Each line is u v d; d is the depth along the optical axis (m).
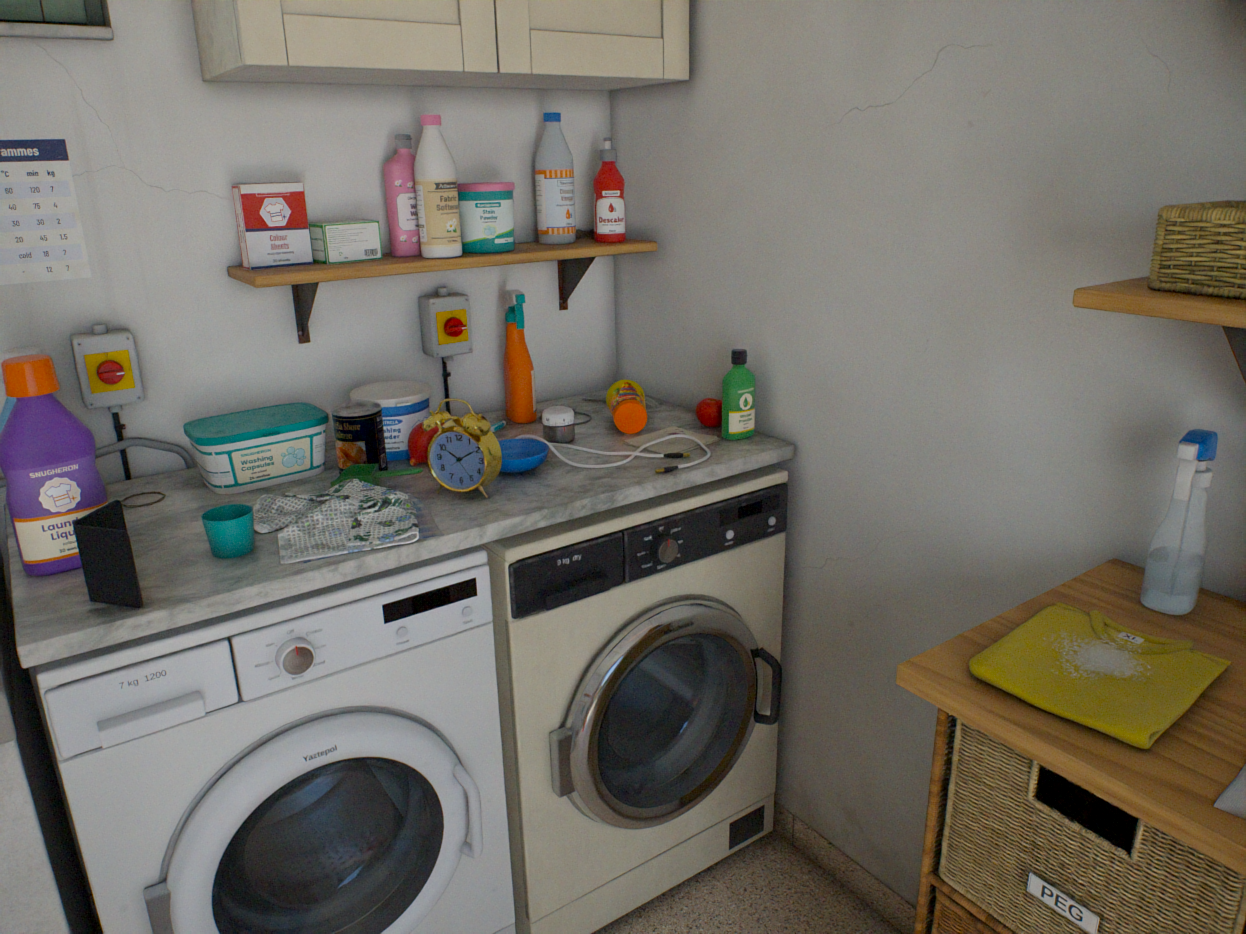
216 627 1.172
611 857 1.684
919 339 1.425
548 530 1.452
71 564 1.218
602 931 1.732
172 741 1.176
